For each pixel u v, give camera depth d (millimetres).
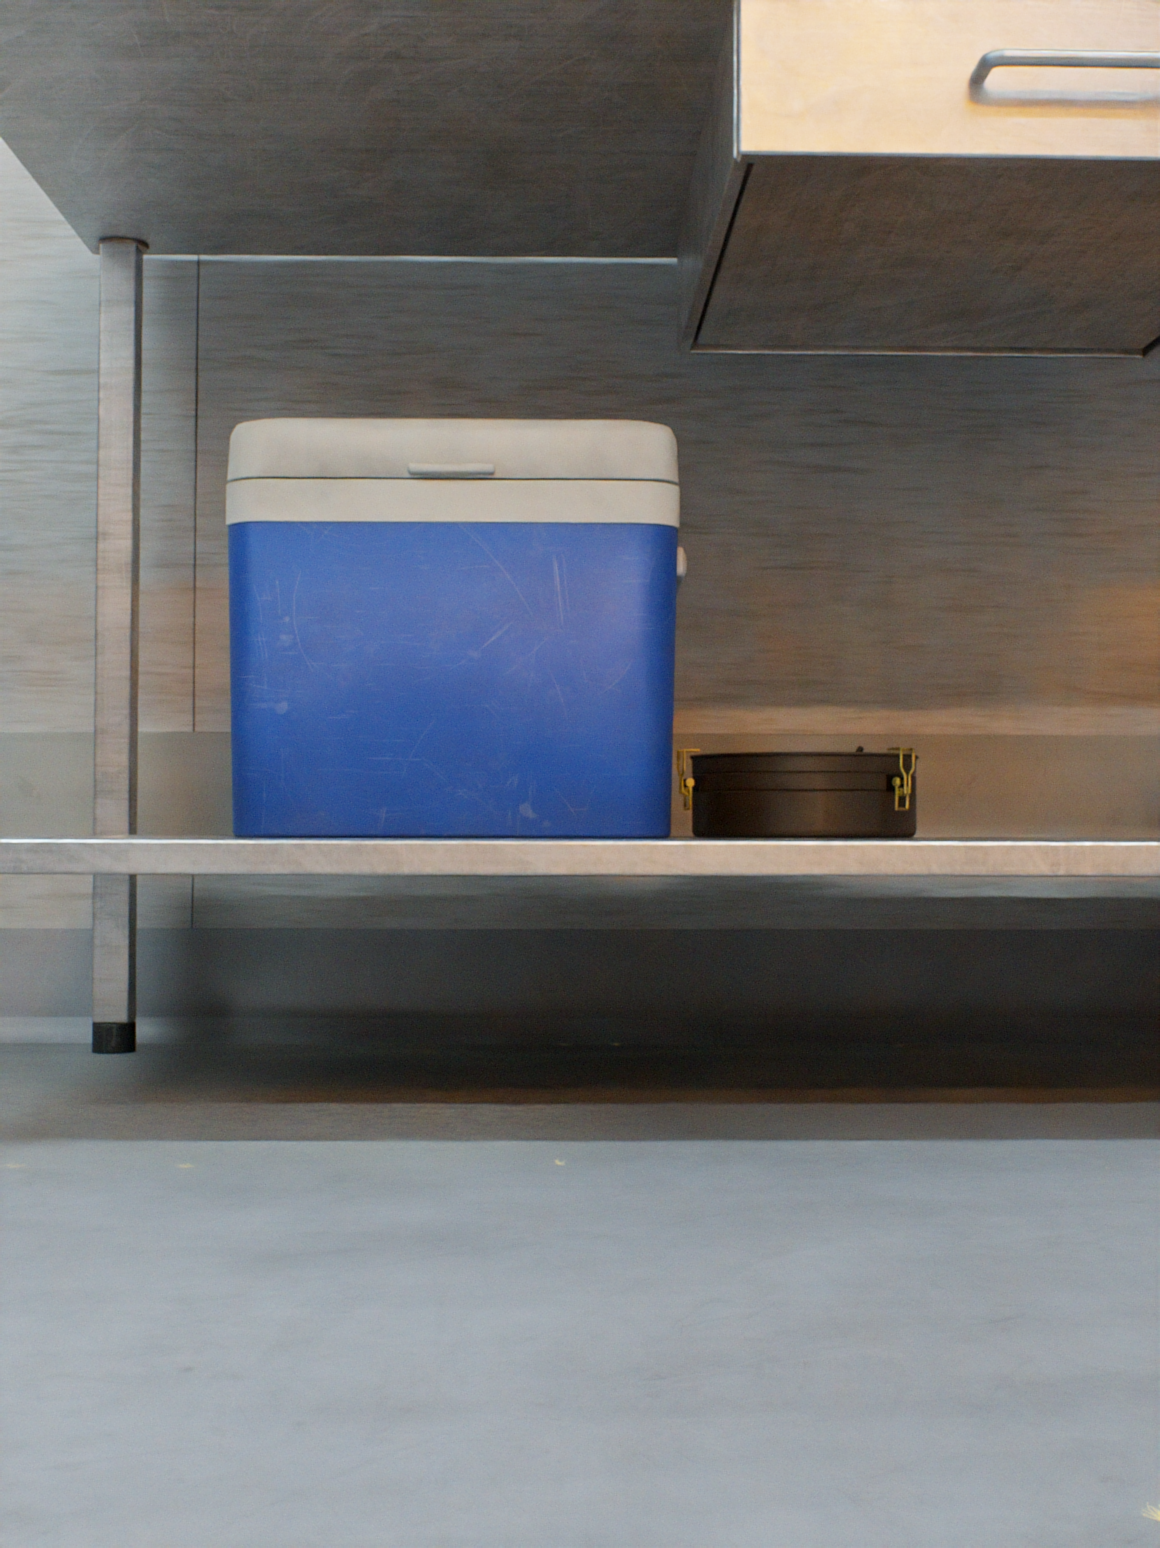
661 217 1993
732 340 2016
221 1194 1268
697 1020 2187
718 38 1536
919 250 1697
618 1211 1218
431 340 2204
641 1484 709
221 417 2197
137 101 1672
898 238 1662
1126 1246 1115
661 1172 1356
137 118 1712
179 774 2179
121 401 2066
